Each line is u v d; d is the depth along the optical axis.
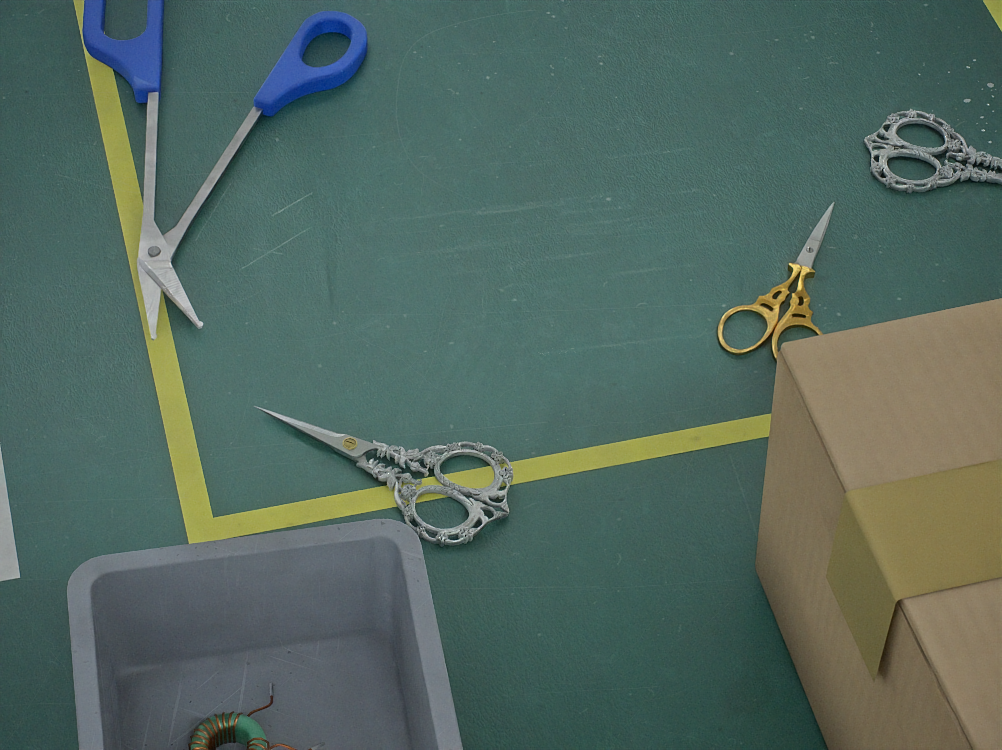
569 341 1.052
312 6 1.204
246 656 0.934
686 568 0.969
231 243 1.089
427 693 0.853
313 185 1.116
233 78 1.166
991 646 0.777
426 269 1.080
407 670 0.901
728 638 0.946
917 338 0.868
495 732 0.914
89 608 0.875
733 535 0.981
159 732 0.910
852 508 0.814
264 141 1.136
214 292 1.068
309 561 0.903
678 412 1.025
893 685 0.816
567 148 1.136
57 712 0.917
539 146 1.137
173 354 1.042
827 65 1.180
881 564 0.797
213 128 1.141
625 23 1.199
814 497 0.860
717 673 0.934
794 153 1.136
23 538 0.973
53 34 1.186
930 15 1.207
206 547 0.894
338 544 0.899
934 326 0.872
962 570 0.795
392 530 0.901
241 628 0.924
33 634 0.941
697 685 0.930
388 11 1.202
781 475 0.896
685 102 1.160
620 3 1.209
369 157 1.130
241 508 0.986
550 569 0.967
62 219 1.098
